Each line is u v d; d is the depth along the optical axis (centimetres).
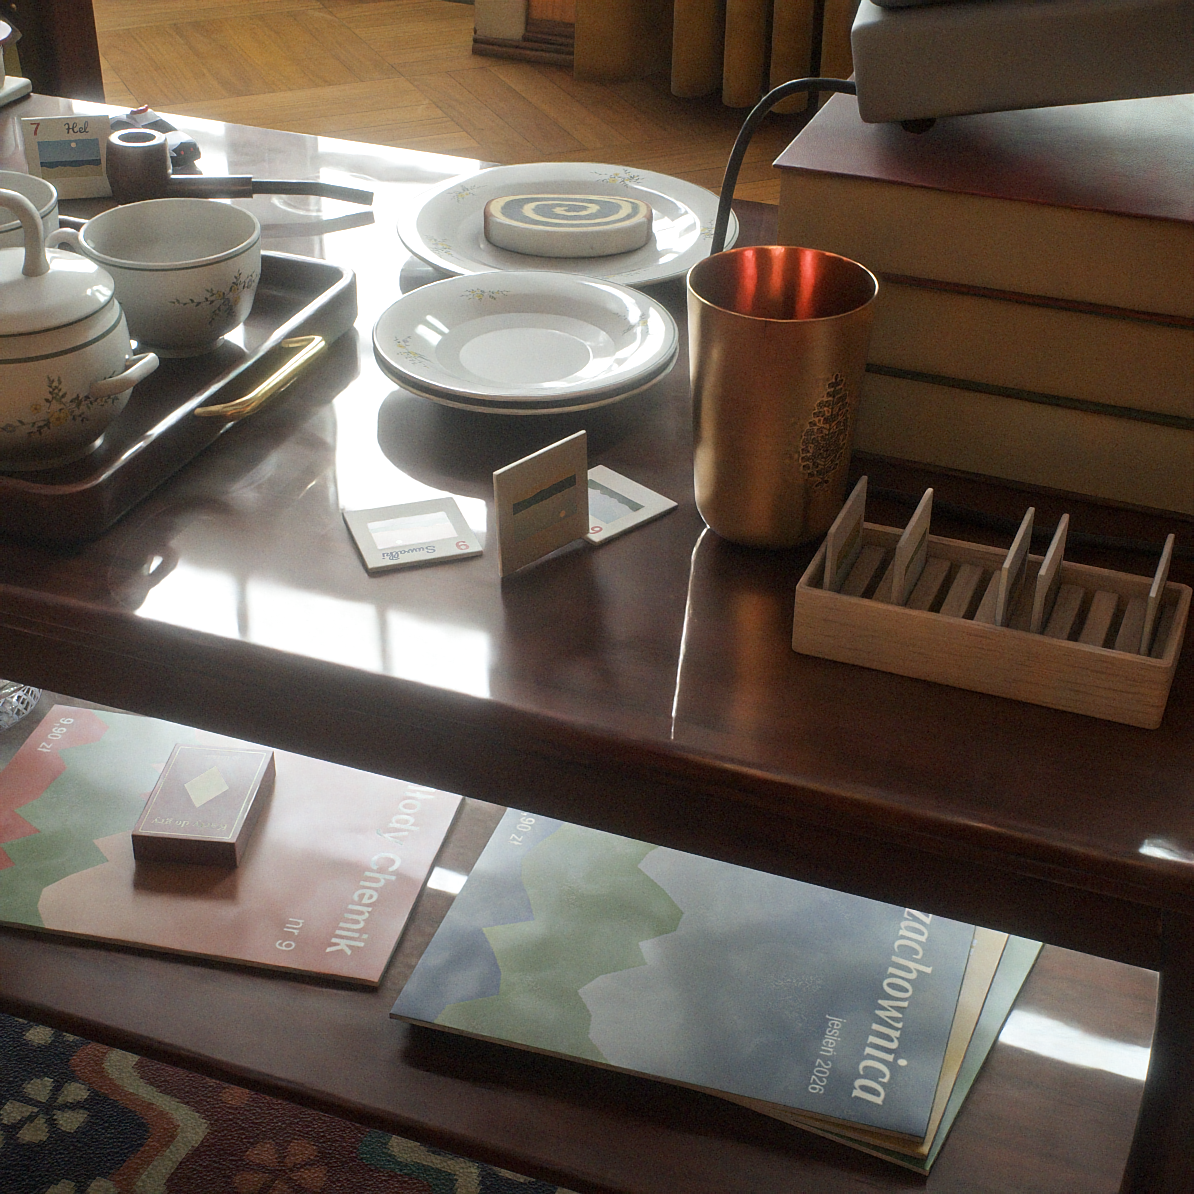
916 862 80.6
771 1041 107.2
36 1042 132.1
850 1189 100.3
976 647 78.2
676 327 101.1
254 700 89.6
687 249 113.1
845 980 111.3
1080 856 71.6
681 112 291.5
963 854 74.4
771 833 82.6
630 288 105.1
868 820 74.3
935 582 82.0
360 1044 108.4
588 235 113.1
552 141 280.5
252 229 103.0
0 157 128.4
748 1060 106.1
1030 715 78.0
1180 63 87.3
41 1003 110.7
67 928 115.3
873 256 90.1
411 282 112.5
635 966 112.0
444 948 113.1
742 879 118.4
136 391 99.3
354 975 112.3
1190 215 84.5
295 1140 125.2
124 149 117.4
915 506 91.3
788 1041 107.3
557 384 98.2
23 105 137.0
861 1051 106.7
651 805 84.2
